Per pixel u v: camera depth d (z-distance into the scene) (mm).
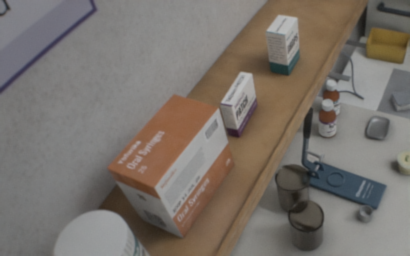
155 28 642
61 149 531
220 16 814
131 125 656
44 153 505
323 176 1250
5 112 435
